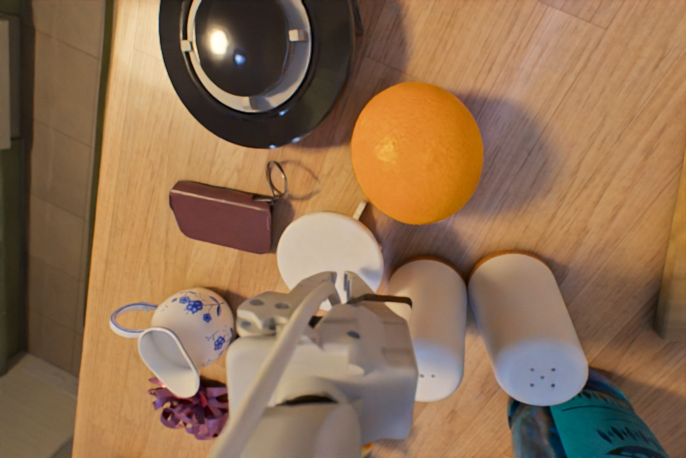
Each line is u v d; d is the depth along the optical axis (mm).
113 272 367
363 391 124
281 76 216
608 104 223
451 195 198
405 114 188
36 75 1354
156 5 264
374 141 196
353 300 170
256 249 308
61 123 1404
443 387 203
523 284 223
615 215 244
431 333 203
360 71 249
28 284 1777
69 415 1797
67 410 1812
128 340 398
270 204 286
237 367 122
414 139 186
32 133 1452
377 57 243
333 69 217
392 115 191
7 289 1713
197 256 335
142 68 283
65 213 1561
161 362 316
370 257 225
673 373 274
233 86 221
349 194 282
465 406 327
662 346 268
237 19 205
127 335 294
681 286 239
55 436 1702
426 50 235
